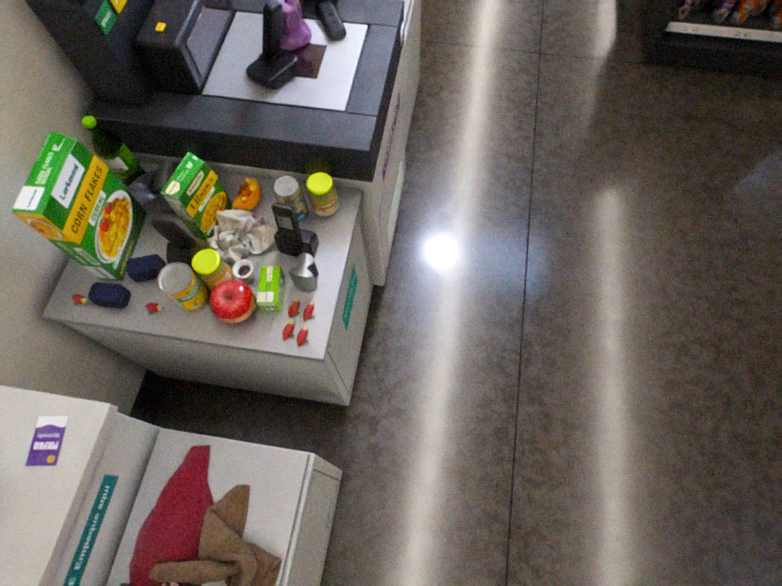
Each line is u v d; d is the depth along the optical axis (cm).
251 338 112.0
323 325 113.2
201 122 117.8
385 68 124.6
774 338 182.6
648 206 206.5
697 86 233.4
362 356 180.9
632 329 184.5
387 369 178.9
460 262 196.4
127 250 118.5
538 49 244.0
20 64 102.8
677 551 154.5
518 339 183.2
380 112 121.7
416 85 217.0
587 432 169.4
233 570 92.4
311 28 130.6
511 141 220.9
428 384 176.6
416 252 198.4
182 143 122.4
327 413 172.6
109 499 95.3
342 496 161.6
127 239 118.2
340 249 121.2
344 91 121.5
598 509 159.5
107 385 145.0
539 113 227.4
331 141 115.2
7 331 108.4
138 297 116.3
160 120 118.1
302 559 112.6
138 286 117.4
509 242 200.0
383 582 151.6
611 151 218.3
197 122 117.8
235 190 128.5
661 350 181.1
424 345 182.5
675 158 216.5
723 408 172.4
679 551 154.5
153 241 122.4
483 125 224.7
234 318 107.9
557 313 187.3
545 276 193.7
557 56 242.0
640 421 170.8
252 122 117.7
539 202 207.7
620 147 219.1
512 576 152.0
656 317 186.4
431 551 154.9
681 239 200.0
